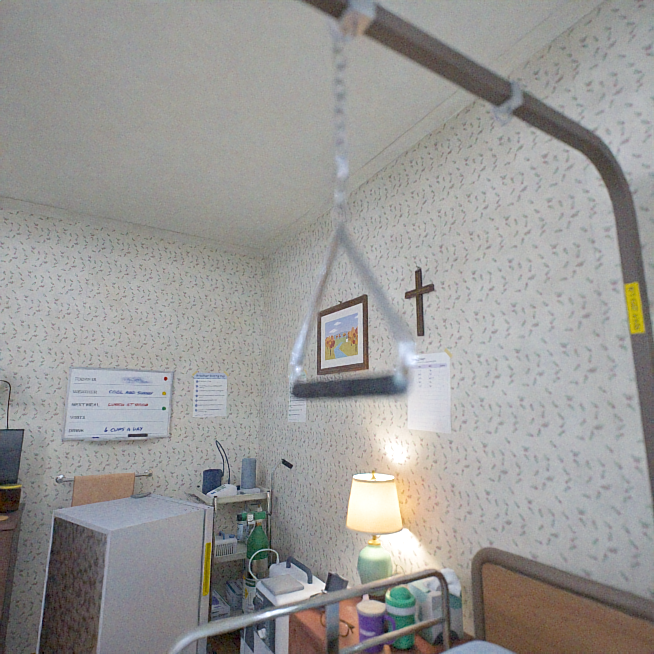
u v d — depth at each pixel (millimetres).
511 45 1338
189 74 1463
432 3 1201
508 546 1225
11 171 2074
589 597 916
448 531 1416
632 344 926
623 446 1000
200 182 2166
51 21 1264
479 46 1343
